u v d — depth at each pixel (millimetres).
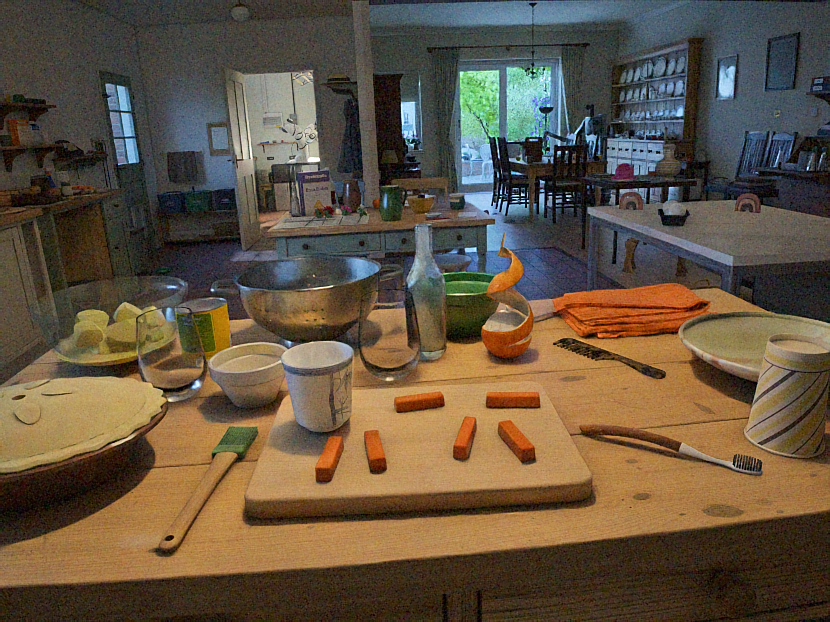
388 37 10166
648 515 507
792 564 576
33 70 4450
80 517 537
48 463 515
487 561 477
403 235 3196
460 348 922
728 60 7297
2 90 4034
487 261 5515
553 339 941
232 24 6684
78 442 544
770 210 2753
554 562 484
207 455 640
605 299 1031
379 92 6436
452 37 10249
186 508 533
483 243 3238
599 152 8942
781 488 531
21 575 462
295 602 474
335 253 3194
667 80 8811
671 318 946
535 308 1104
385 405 693
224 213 7301
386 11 8510
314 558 476
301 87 10289
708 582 572
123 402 608
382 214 3252
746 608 536
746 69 6971
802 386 562
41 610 458
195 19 6478
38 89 4517
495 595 553
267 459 587
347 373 621
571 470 544
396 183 4182
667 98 8545
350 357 620
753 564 571
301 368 596
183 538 501
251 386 718
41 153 4445
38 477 530
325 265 1055
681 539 488
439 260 3554
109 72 5874
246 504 530
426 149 10775
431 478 543
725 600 538
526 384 732
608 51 10521
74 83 5120
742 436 624
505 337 835
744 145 7001
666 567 496
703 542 491
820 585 589
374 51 10214
